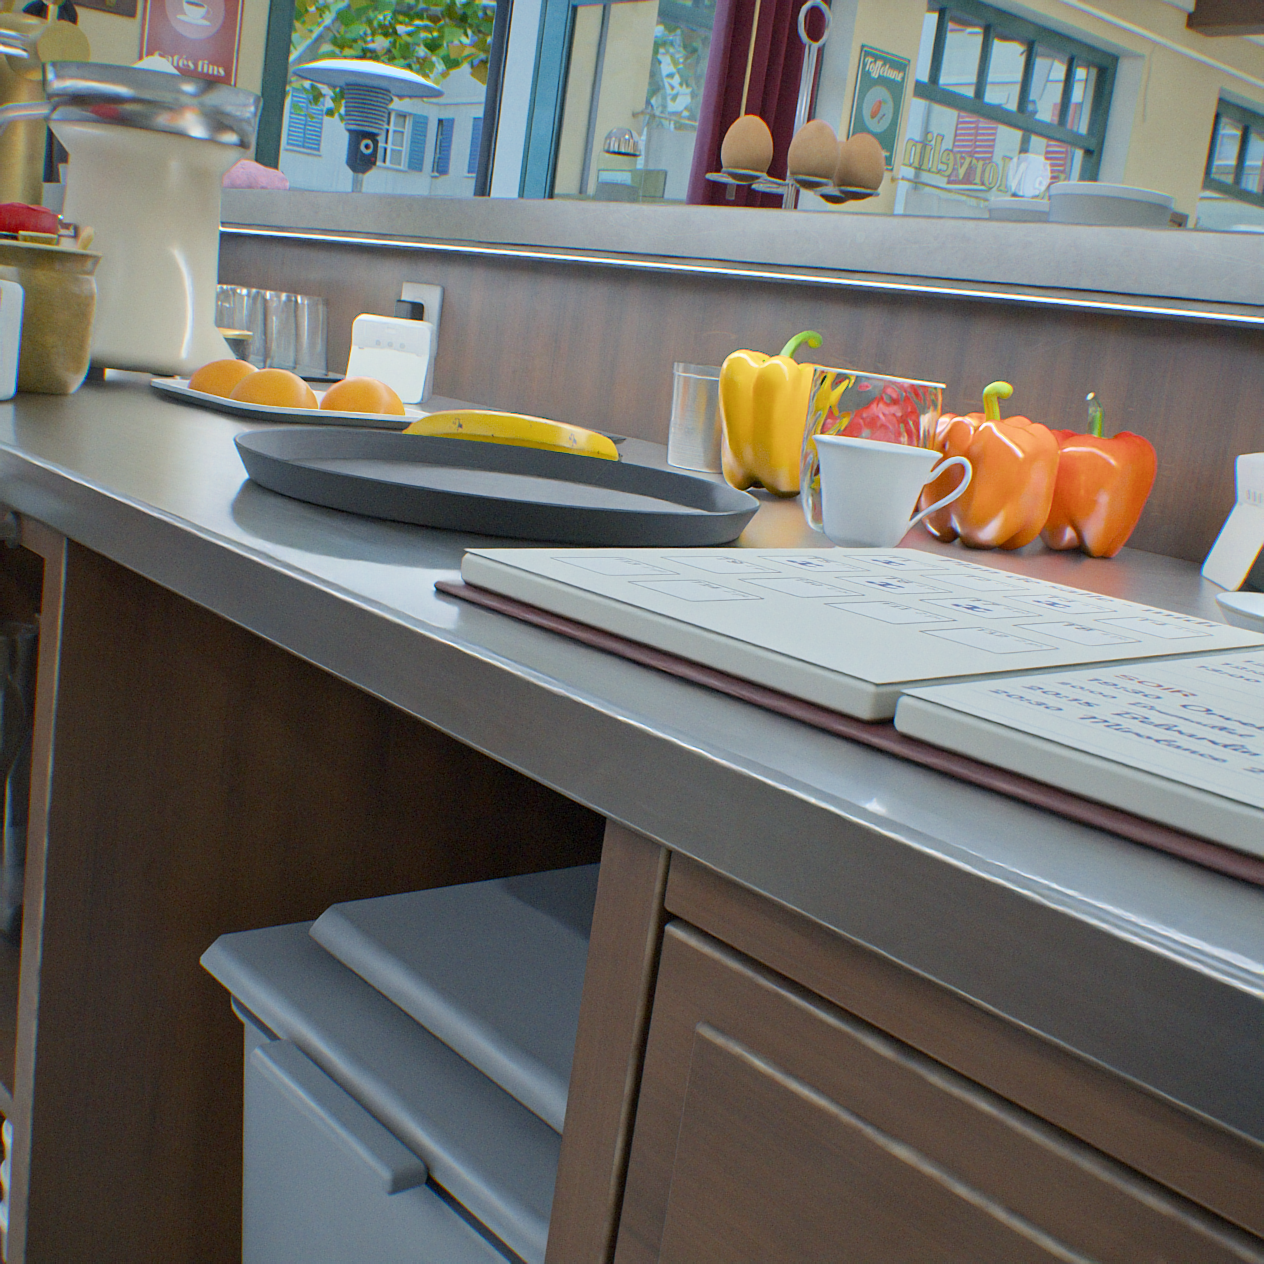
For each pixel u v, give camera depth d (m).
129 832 0.901
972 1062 0.377
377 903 0.894
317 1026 0.801
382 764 1.004
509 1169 0.687
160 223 1.372
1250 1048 0.300
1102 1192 0.348
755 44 4.202
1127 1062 0.321
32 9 4.019
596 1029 0.489
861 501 0.809
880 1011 0.400
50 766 0.862
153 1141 0.958
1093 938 0.327
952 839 0.364
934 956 0.360
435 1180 0.723
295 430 0.942
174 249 1.384
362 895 1.018
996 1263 0.367
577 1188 0.497
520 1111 0.739
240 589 0.631
